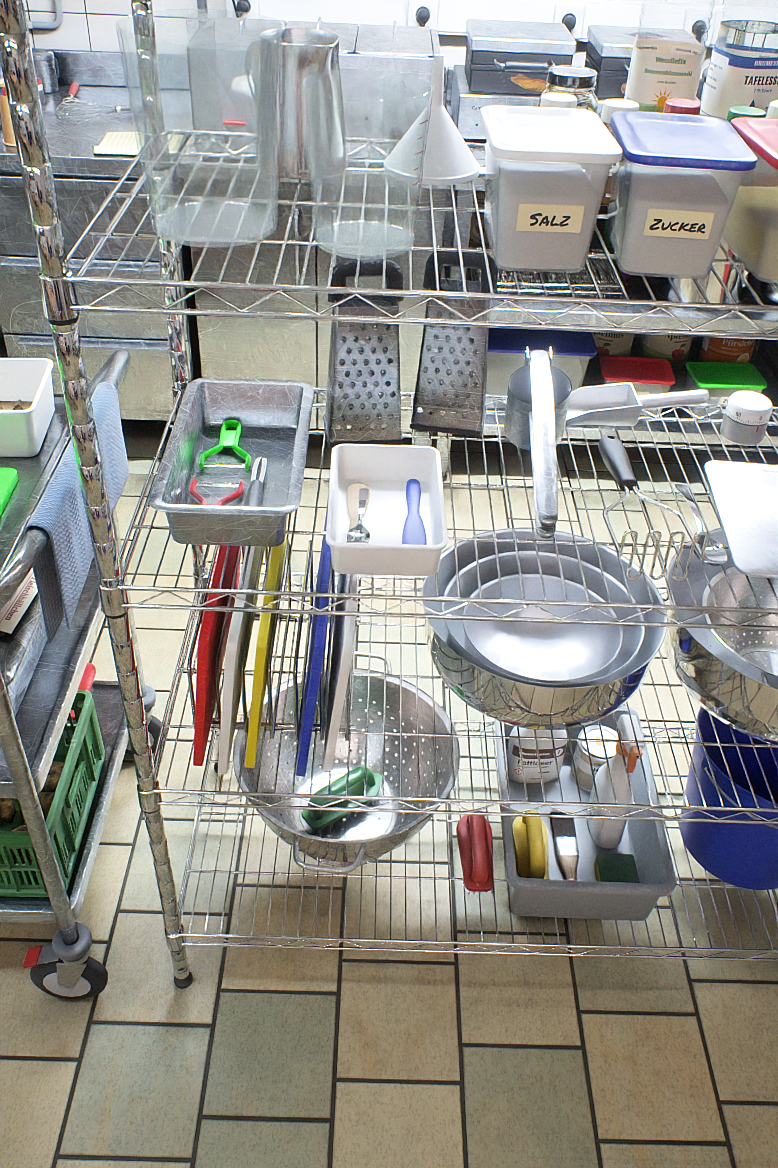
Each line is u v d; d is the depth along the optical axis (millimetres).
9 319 2594
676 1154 1493
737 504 1261
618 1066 1594
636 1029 1643
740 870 1647
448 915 1796
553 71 1135
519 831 1706
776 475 1319
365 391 1321
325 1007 1651
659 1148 1499
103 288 2538
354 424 1347
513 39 2373
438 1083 1564
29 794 1300
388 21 2692
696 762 1631
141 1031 1607
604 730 1817
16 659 1368
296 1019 1633
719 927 1799
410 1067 1580
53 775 1655
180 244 955
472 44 2379
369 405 1334
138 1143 1475
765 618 1582
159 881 1476
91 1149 1465
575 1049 1614
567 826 1744
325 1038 1611
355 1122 1511
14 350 2650
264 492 1267
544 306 2592
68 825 1541
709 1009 1676
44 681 1478
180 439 1240
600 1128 1518
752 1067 1601
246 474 1298
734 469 1327
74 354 931
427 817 1530
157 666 2264
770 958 1610
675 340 3043
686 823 1719
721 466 1331
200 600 1699
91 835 1629
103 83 2815
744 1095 1566
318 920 1777
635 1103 1550
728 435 1414
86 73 2799
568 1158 1483
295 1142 1485
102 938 1732
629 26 2696
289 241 983
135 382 2709
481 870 1605
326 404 1387
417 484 1278
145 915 1770
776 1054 1620
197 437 1335
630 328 911
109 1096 1525
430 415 1394
